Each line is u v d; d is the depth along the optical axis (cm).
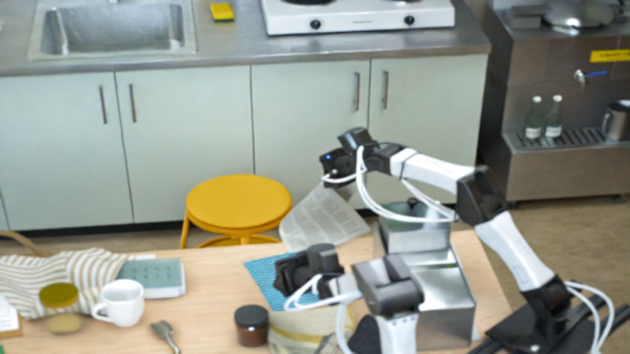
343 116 395.4
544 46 408.8
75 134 386.7
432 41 382.6
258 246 283.3
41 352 248.7
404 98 393.5
